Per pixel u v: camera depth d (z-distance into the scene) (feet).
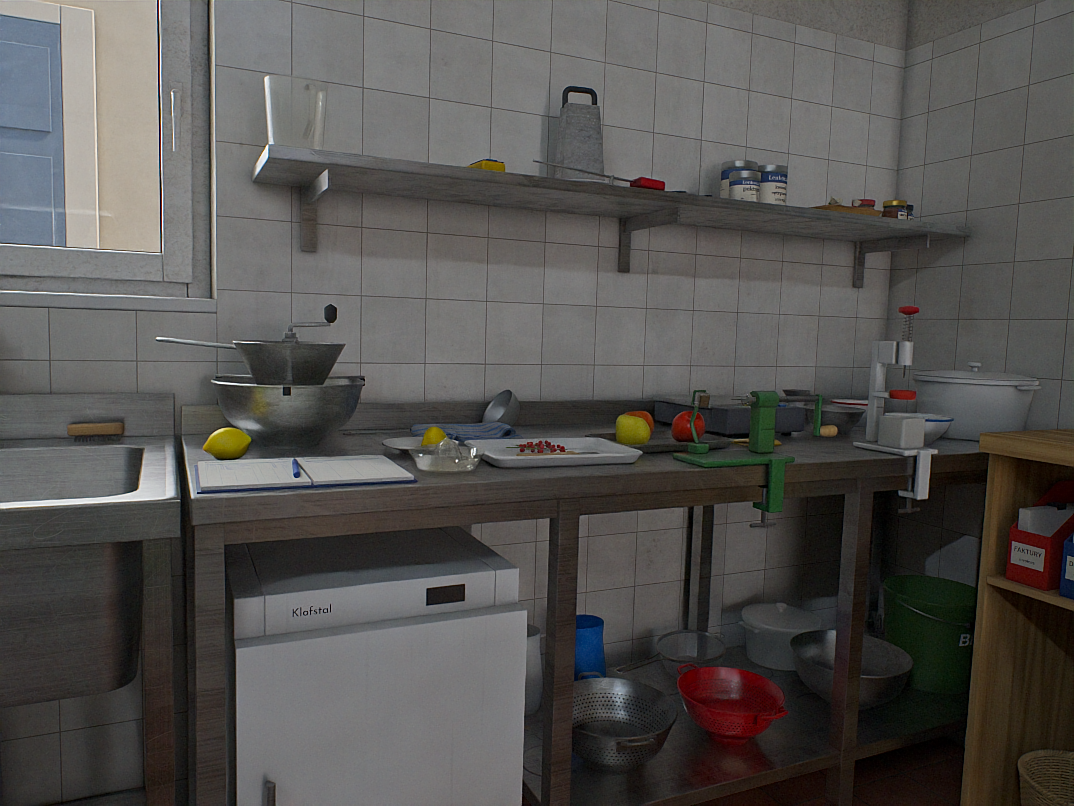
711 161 7.015
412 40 5.816
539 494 4.227
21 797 5.220
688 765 5.401
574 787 5.102
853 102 7.634
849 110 7.623
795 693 6.538
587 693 5.760
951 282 7.422
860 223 6.596
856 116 7.667
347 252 5.766
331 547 4.891
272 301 5.581
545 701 4.676
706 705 6.057
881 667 6.599
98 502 3.362
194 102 5.865
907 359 5.487
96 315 5.136
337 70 5.616
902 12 7.799
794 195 7.441
